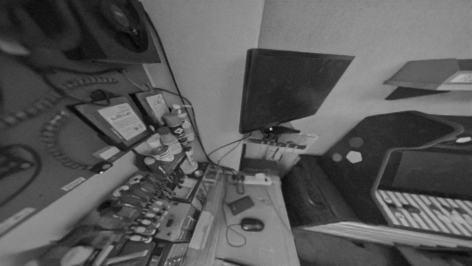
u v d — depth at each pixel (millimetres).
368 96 486
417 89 390
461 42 341
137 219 252
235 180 727
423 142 323
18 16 148
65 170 206
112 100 242
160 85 395
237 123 465
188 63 329
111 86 258
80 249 190
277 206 617
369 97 488
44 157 182
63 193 207
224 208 611
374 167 431
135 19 223
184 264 424
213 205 628
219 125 489
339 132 640
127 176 340
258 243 486
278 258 447
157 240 345
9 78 147
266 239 497
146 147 395
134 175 350
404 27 338
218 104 413
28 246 187
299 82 347
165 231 365
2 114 146
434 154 406
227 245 481
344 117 571
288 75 308
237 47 283
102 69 238
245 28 256
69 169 211
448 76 300
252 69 248
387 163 433
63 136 198
